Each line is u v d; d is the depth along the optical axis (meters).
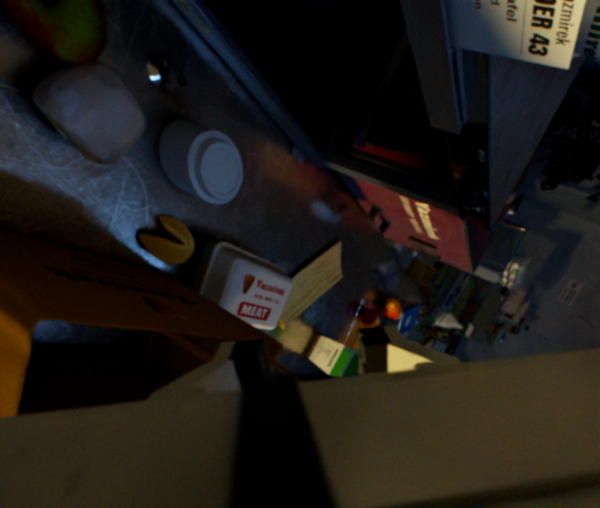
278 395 0.066
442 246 0.816
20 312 0.211
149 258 0.473
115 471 0.053
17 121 0.311
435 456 0.054
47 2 0.261
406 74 0.579
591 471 0.050
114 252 0.433
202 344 0.497
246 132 0.497
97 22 0.279
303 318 0.877
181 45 0.383
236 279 0.529
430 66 0.248
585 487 0.051
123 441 0.059
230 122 0.471
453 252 0.819
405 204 0.668
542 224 3.435
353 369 1.033
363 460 0.054
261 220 0.602
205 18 0.356
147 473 0.053
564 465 0.051
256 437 0.051
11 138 0.313
